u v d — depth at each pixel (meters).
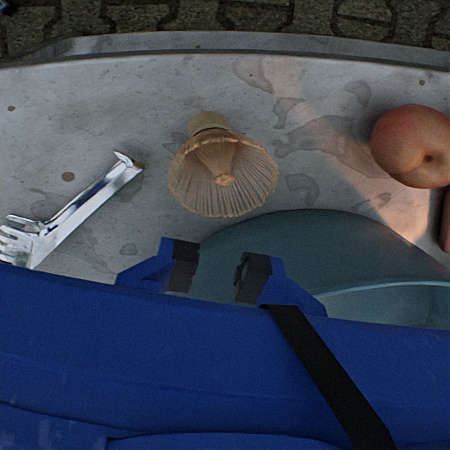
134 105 0.324
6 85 0.296
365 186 0.394
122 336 0.106
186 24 0.962
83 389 0.090
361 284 0.247
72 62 0.294
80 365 0.094
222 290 0.301
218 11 0.948
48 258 0.411
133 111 0.327
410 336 0.131
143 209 0.387
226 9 0.945
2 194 0.359
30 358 0.091
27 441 0.071
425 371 0.117
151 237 0.407
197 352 0.107
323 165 0.376
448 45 1.036
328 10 0.962
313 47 0.867
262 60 0.310
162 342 0.107
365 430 0.080
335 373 0.101
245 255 0.171
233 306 0.128
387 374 0.113
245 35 0.838
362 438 0.077
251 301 0.170
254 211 0.400
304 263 0.296
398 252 0.313
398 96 0.337
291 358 0.112
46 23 0.910
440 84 0.331
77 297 0.114
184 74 0.311
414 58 0.893
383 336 0.128
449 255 0.467
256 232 0.367
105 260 0.419
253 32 0.836
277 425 0.093
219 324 0.118
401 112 0.307
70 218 0.355
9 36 0.913
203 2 0.926
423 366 0.119
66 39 0.765
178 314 0.118
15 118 0.316
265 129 0.349
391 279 0.250
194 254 0.162
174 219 0.397
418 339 0.130
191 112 0.333
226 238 0.382
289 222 0.371
